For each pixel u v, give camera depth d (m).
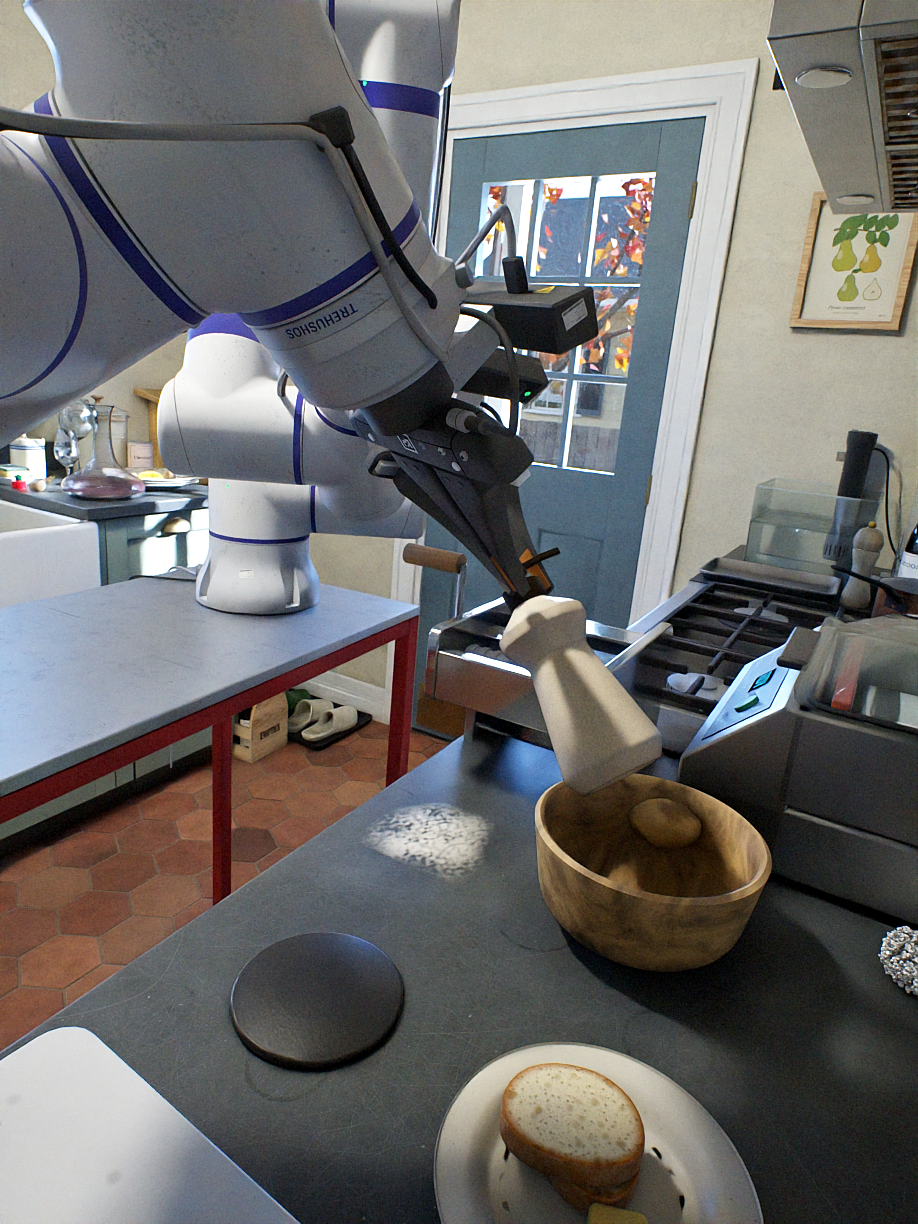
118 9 0.258
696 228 2.072
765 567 1.772
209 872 2.000
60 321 0.273
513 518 0.603
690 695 0.965
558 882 0.497
